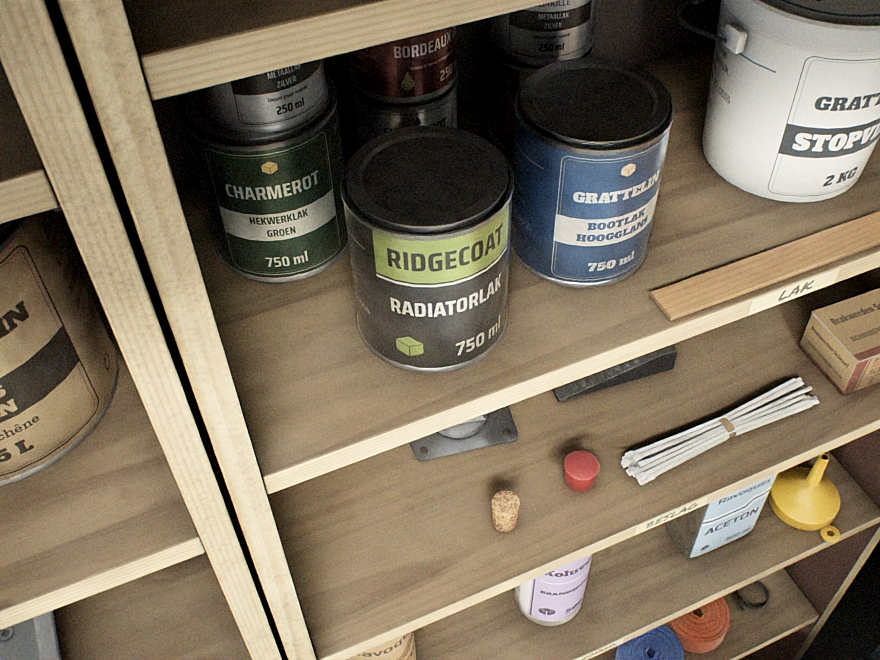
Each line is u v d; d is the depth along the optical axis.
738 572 1.032
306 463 0.534
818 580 1.255
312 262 0.631
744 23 0.603
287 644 0.671
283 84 0.534
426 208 0.504
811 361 0.915
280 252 0.615
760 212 0.674
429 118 0.649
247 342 0.596
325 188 0.599
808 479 1.055
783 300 0.634
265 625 0.638
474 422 0.854
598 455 0.844
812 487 1.057
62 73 0.316
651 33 0.797
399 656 0.874
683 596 1.014
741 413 0.859
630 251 0.613
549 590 0.927
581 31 0.655
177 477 0.490
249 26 0.340
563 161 0.553
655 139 0.549
